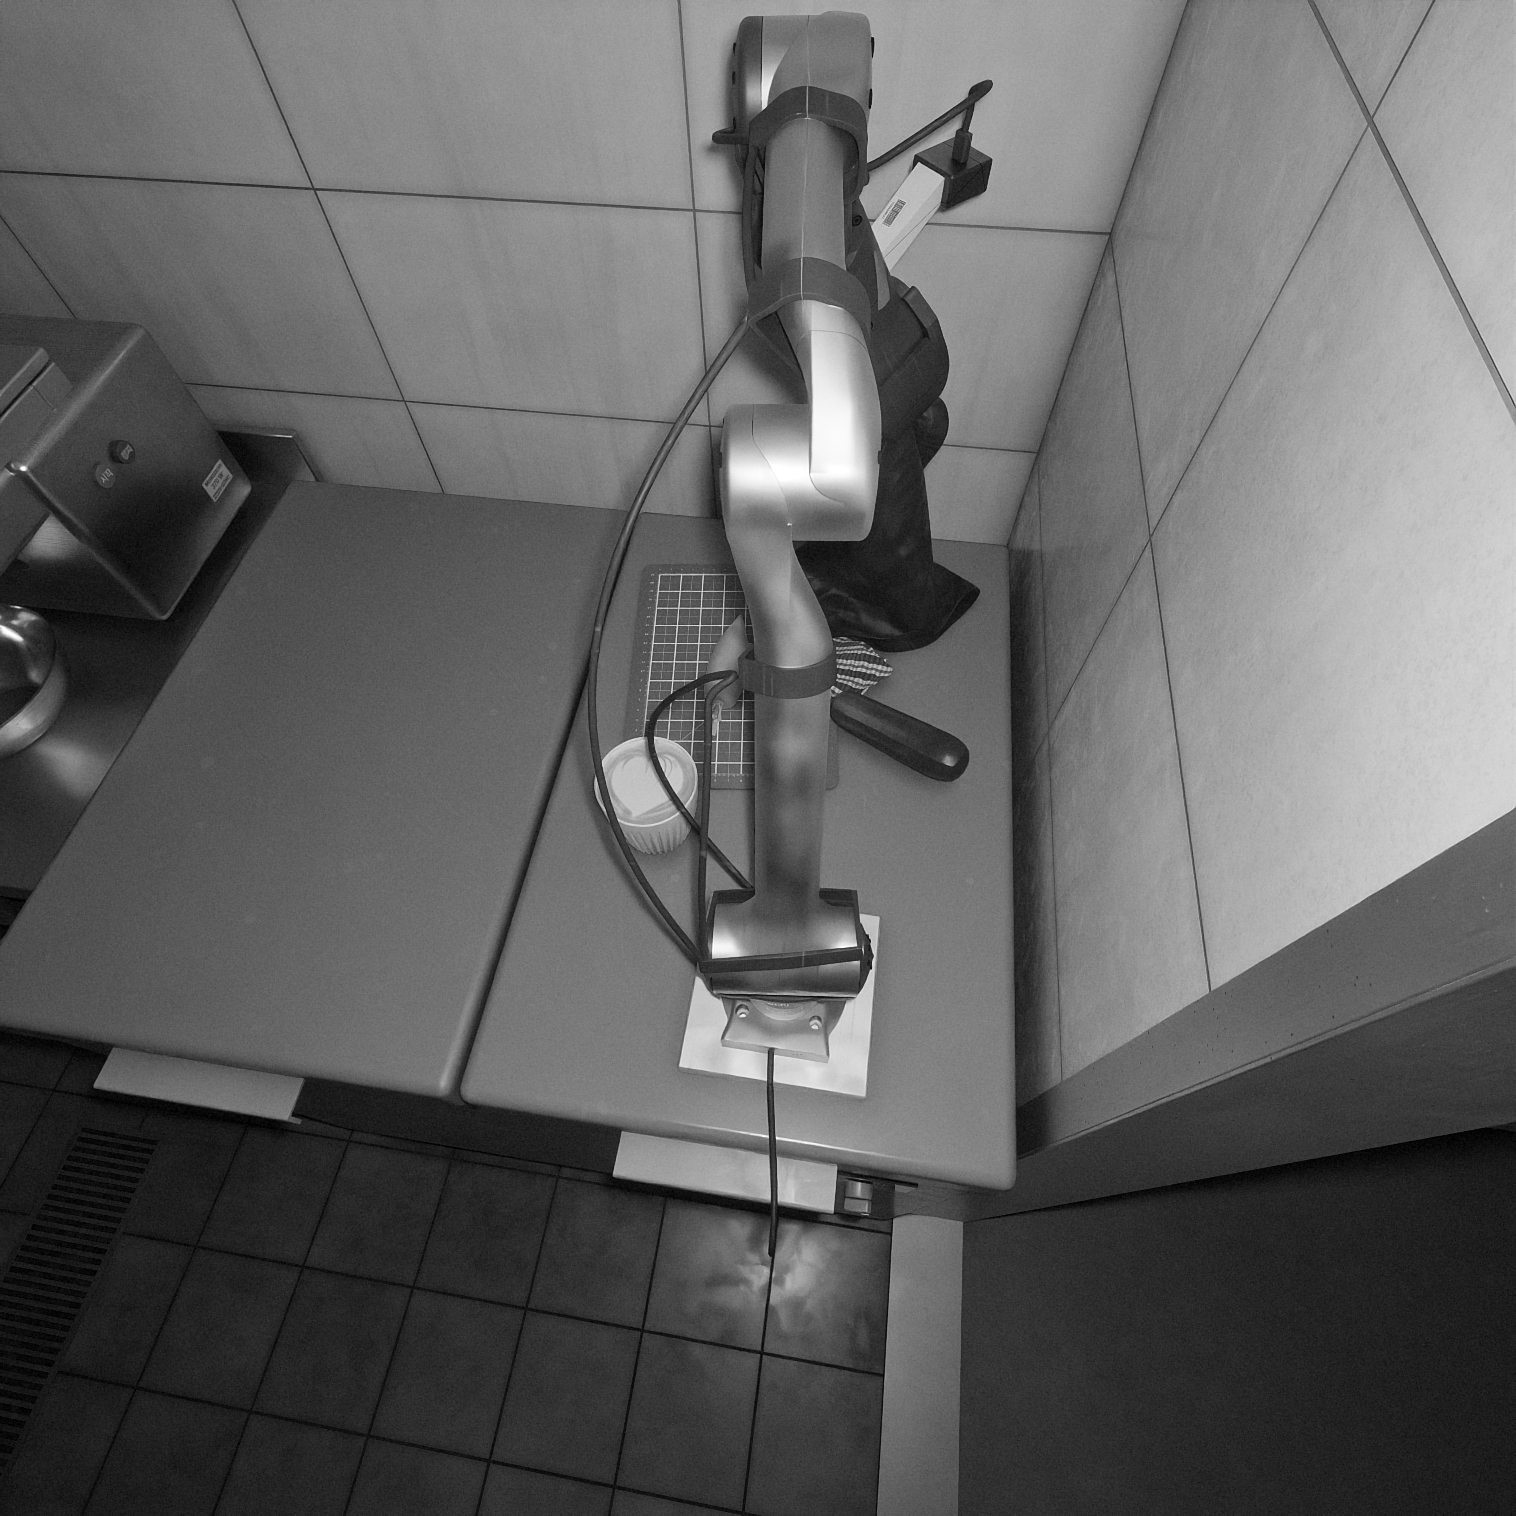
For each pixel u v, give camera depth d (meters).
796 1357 1.361
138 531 0.995
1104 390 0.743
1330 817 0.338
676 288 0.895
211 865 0.797
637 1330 1.385
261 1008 0.726
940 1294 1.401
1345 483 0.355
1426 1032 0.296
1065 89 0.698
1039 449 0.992
